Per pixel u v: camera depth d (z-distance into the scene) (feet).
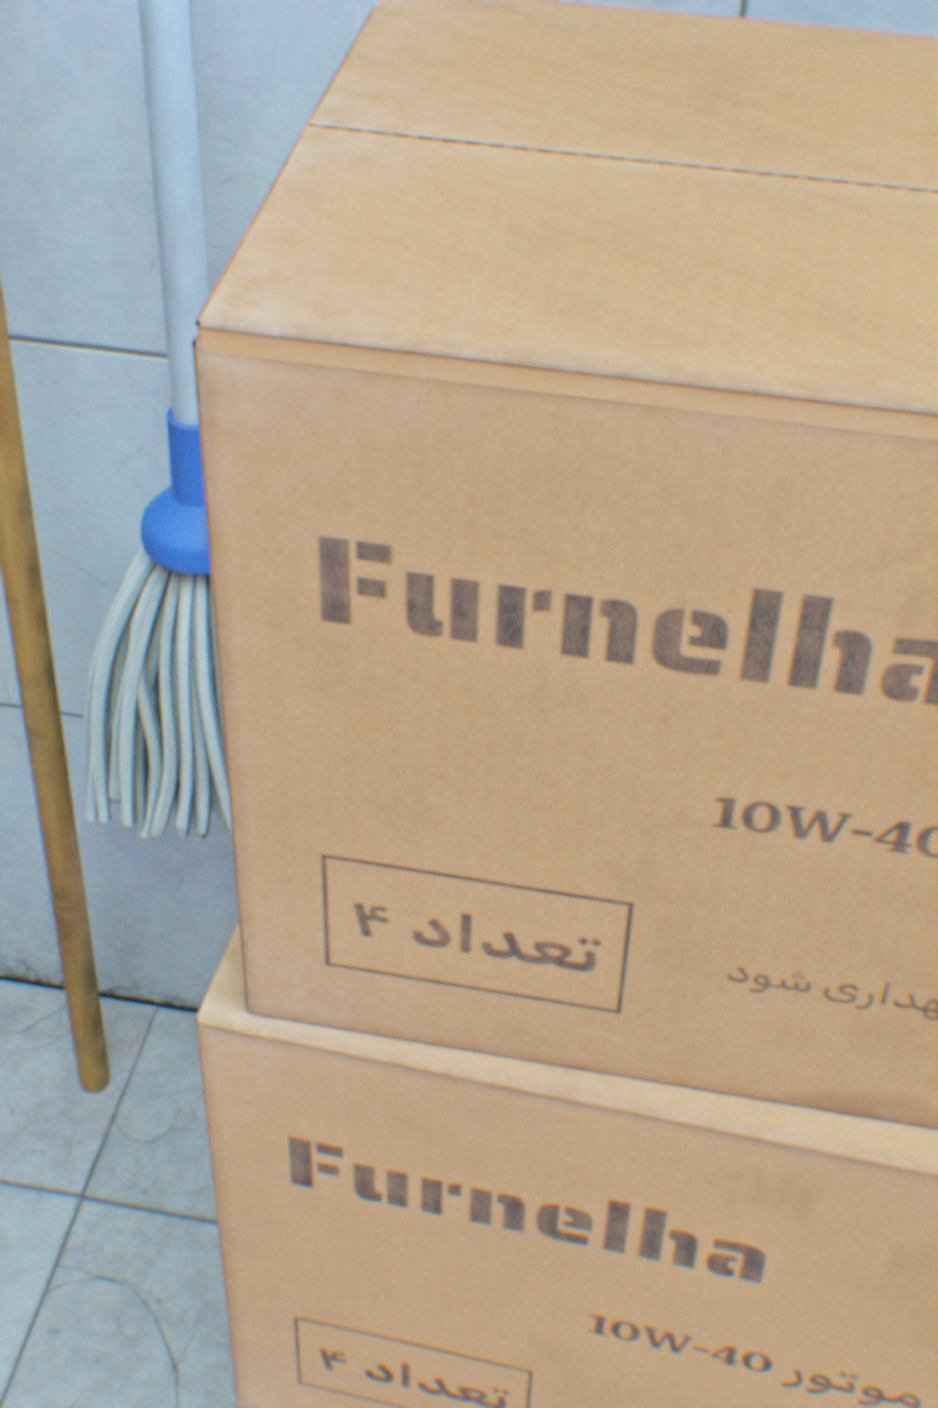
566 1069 2.341
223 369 1.772
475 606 1.893
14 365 3.681
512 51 2.181
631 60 2.166
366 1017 2.349
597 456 1.753
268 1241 2.684
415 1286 2.674
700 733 1.944
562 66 2.152
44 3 3.199
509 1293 2.631
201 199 3.178
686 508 1.770
